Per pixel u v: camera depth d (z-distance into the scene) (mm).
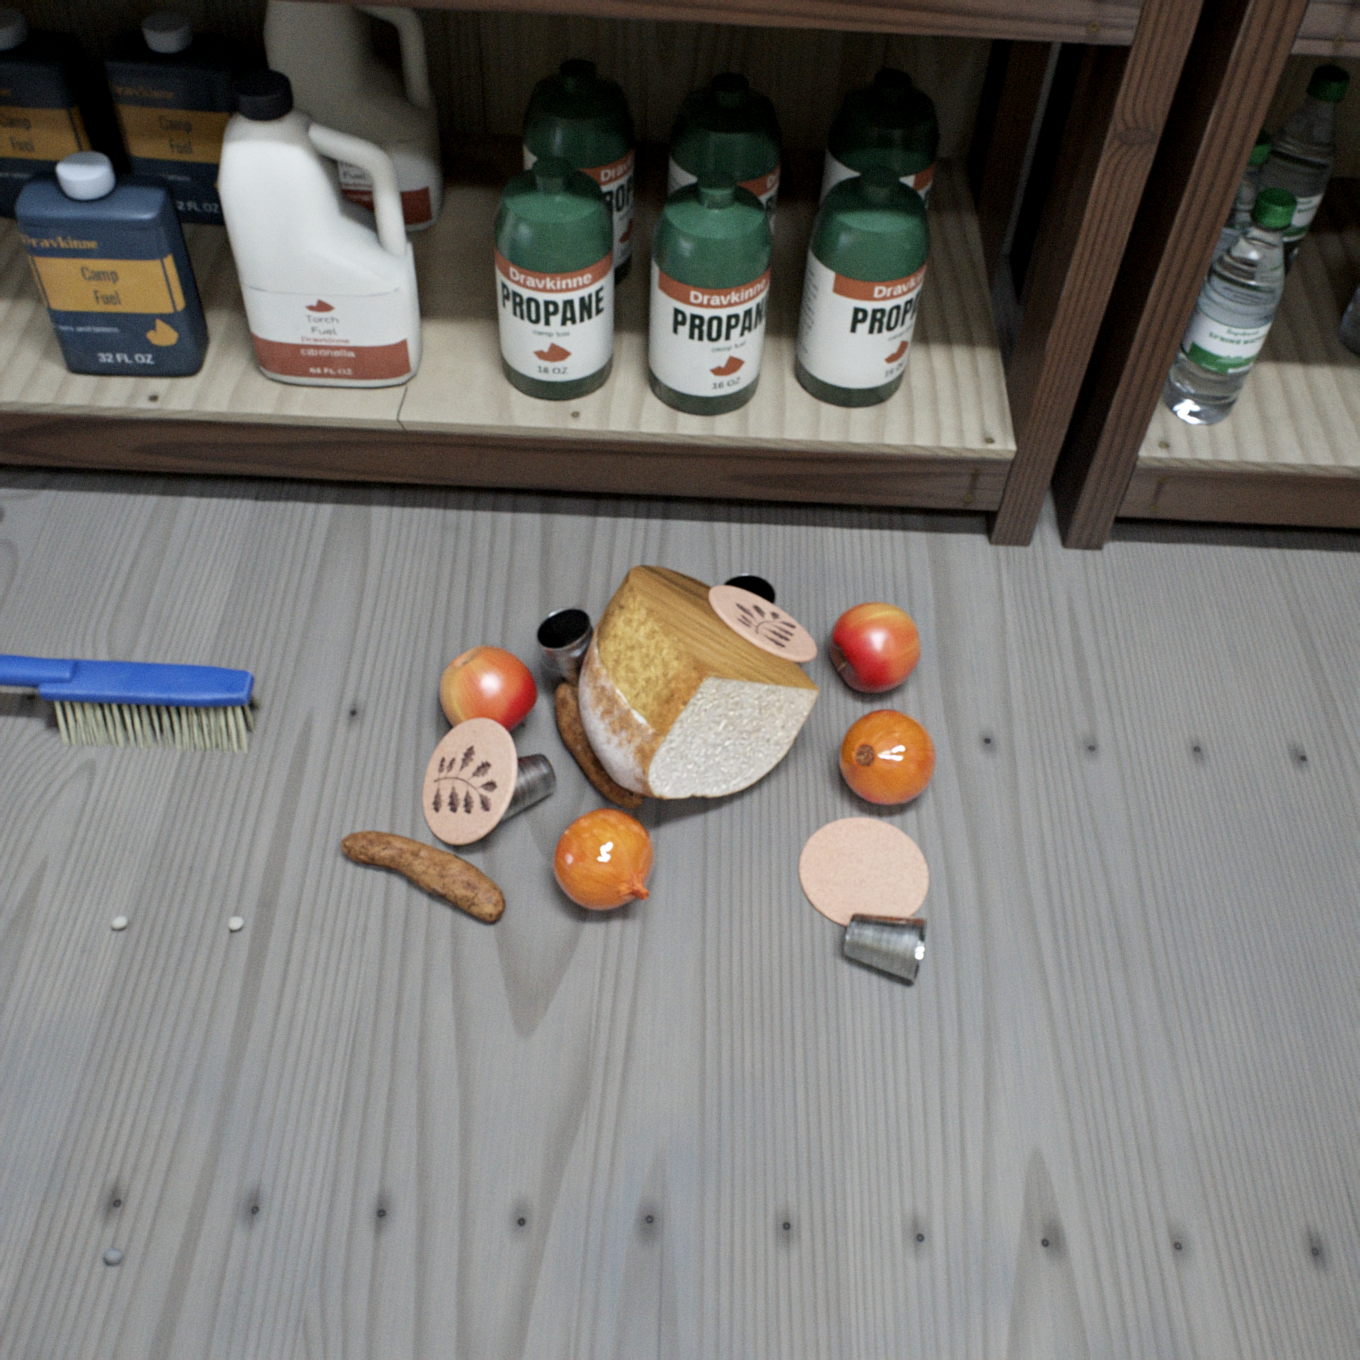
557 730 1231
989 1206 997
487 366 1331
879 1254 974
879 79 1284
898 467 1311
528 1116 1023
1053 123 1491
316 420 1286
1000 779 1218
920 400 1326
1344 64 1488
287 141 1140
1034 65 1400
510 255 1202
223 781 1186
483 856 1152
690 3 993
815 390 1314
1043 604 1341
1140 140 1062
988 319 1403
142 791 1176
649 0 992
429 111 1382
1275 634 1330
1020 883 1156
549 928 1115
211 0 1467
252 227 1177
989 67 1483
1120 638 1319
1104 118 1068
